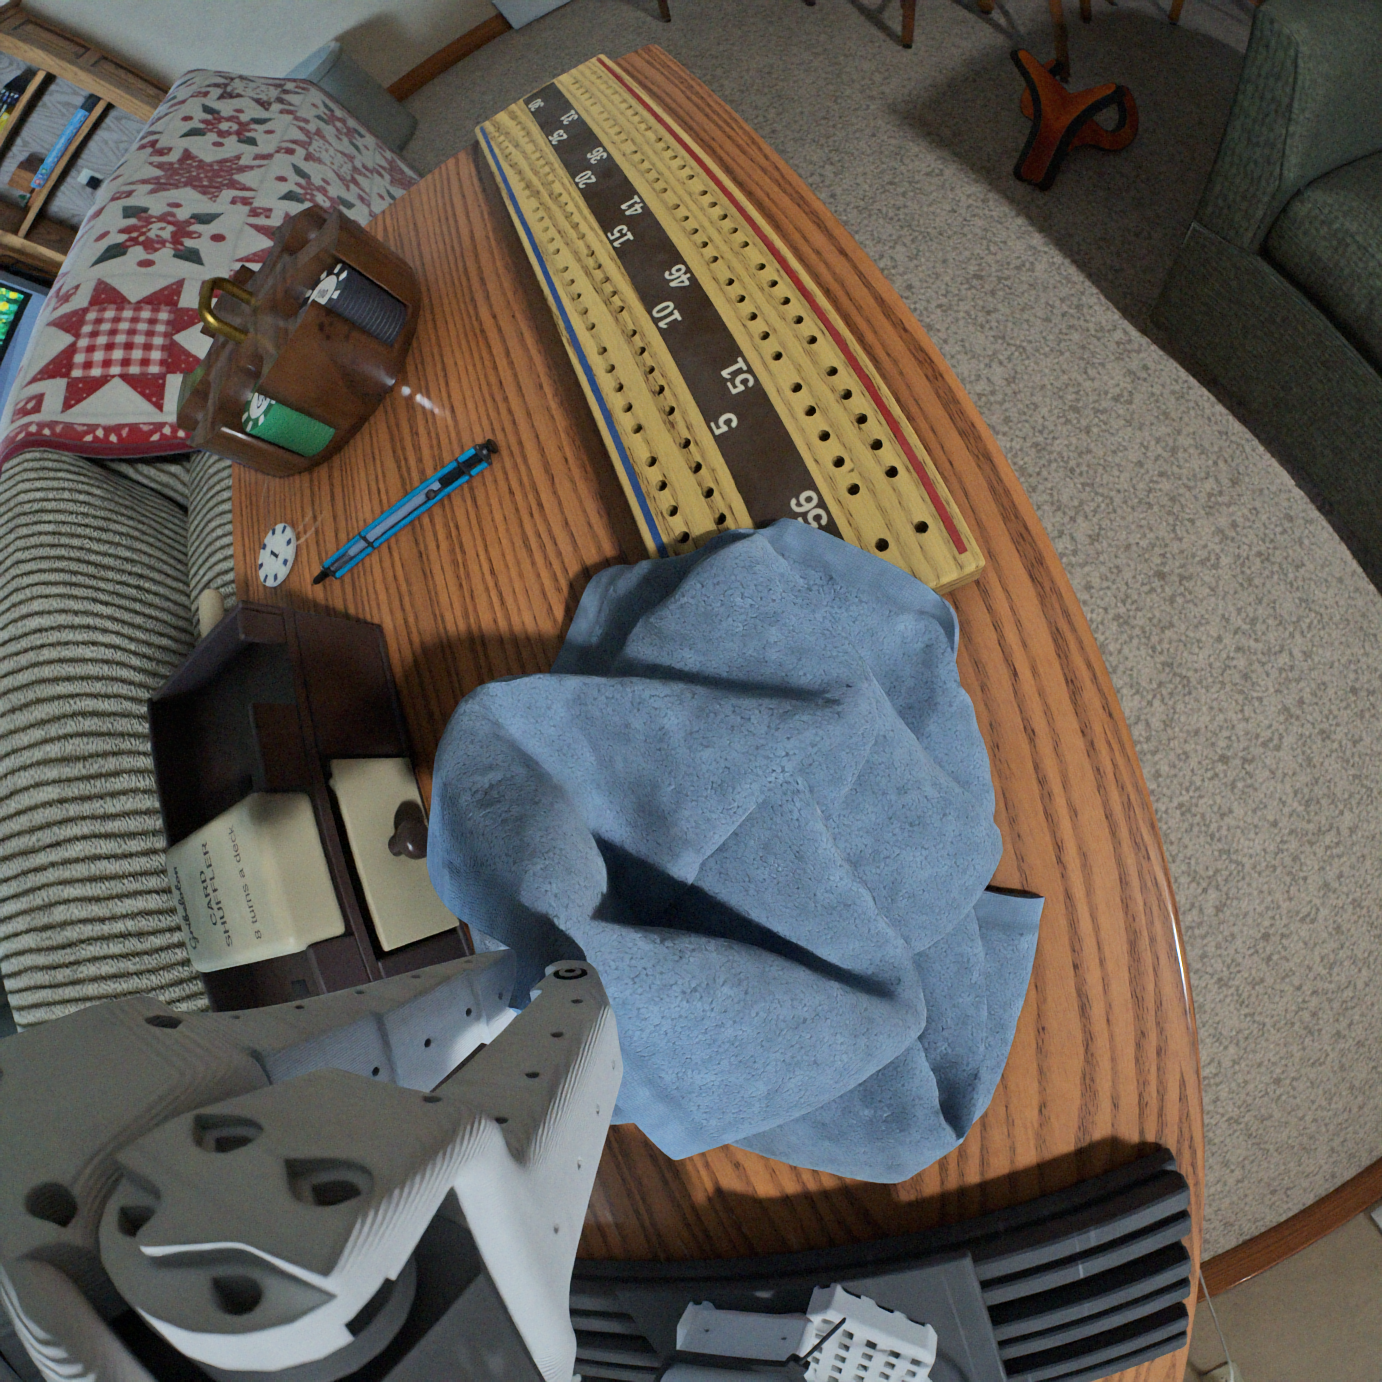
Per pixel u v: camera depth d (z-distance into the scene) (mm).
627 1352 189
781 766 144
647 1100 121
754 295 201
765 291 200
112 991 248
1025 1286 134
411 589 276
